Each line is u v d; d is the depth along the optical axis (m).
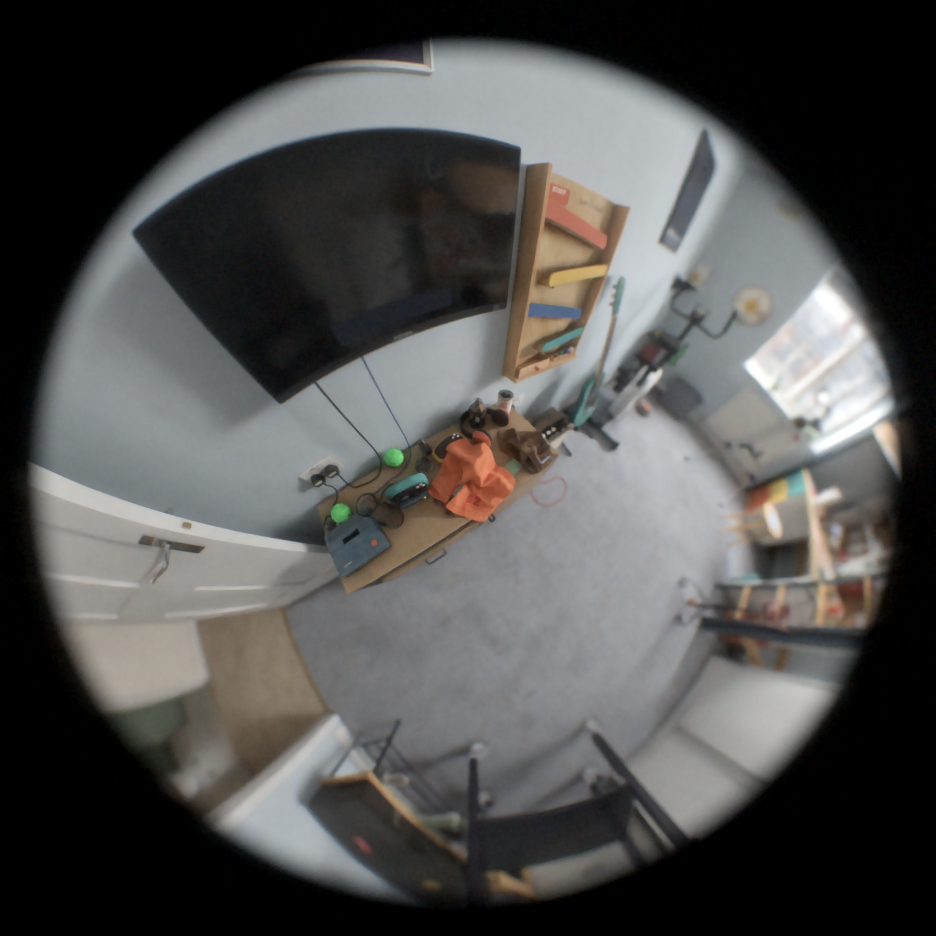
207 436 0.252
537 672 0.775
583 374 1.243
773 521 0.537
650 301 0.839
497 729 0.622
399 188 0.121
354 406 0.495
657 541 1.036
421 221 0.177
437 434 0.795
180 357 0.130
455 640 0.886
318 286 0.187
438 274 0.271
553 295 0.504
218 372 0.202
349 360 0.322
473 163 0.111
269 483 0.472
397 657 0.838
